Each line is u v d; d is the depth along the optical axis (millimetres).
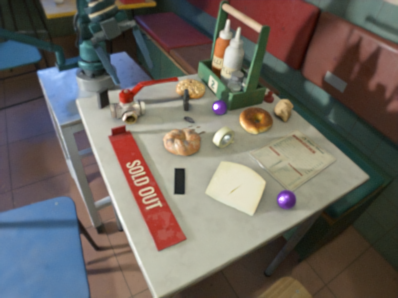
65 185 1436
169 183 605
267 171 661
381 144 1177
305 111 1462
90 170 1532
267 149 717
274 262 1109
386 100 1051
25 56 1520
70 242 767
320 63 1278
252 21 707
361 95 1142
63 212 834
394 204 1196
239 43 785
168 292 439
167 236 509
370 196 1096
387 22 1000
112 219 1328
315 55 1288
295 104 1417
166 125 745
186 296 1107
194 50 1741
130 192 576
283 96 1455
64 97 881
